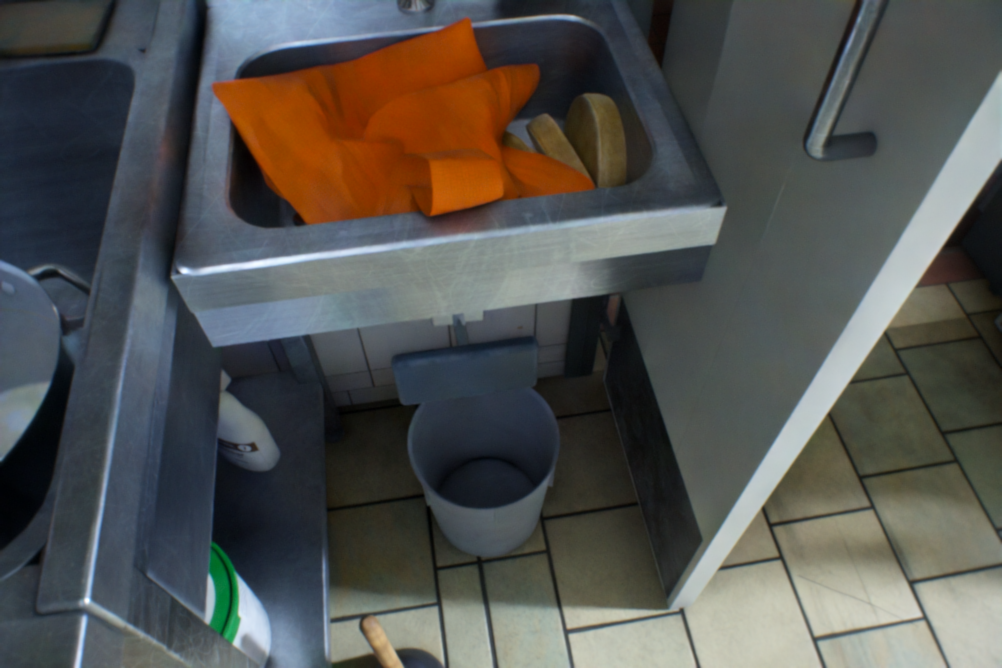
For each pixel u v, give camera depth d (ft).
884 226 1.726
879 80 1.666
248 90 2.195
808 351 2.169
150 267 1.798
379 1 2.602
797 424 2.398
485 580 4.258
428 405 3.977
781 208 2.213
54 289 2.991
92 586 1.305
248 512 3.753
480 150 2.020
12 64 2.268
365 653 4.033
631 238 2.029
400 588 4.239
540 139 2.436
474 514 3.682
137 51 2.288
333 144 2.169
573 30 2.556
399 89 2.550
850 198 1.848
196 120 2.223
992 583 4.186
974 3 1.352
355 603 4.192
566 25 2.551
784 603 4.149
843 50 1.496
